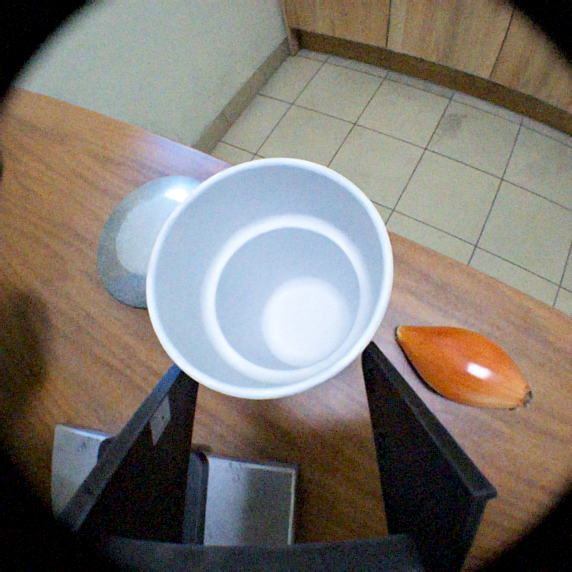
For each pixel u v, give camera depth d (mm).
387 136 1154
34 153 316
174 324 102
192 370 86
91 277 246
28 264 263
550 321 184
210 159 266
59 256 259
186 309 117
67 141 310
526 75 896
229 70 1130
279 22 1223
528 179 1014
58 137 316
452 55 991
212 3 902
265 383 111
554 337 180
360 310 123
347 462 177
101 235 248
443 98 1178
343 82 1279
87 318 234
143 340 221
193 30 902
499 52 979
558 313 184
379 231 91
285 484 165
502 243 959
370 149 1146
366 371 109
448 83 1162
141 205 245
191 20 875
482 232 981
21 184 303
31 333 239
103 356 222
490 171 1045
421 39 999
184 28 871
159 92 920
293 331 203
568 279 888
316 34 1272
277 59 1327
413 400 74
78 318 236
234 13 1001
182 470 86
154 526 62
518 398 140
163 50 853
